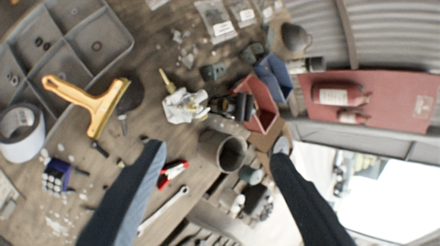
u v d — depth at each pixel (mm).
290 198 80
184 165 395
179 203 420
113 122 299
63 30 187
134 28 295
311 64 536
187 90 405
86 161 262
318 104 1544
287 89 615
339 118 1317
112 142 300
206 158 409
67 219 216
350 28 804
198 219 1521
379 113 1031
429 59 421
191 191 443
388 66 796
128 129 322
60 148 220
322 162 4247
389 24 581
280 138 1538
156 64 345
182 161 407
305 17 1077
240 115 349
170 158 394
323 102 1260
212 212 1634
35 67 147
